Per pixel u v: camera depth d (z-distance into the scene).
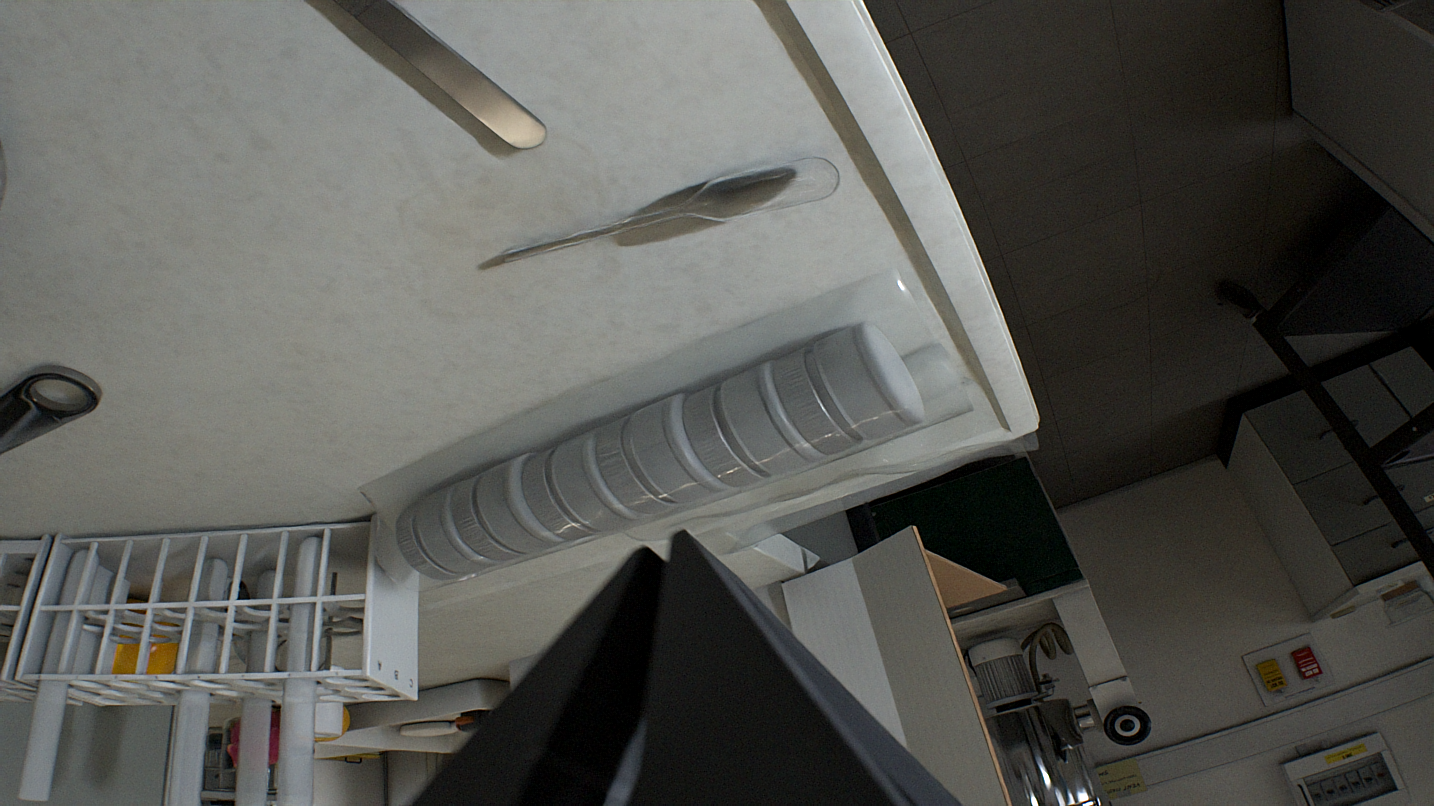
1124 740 1.771
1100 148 1.319
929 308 0.287
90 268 0.198
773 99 0.194
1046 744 1.914
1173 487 2.878
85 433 0.270
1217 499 2.762
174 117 0.163
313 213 0.201
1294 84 1.177
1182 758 2.267
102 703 0.340
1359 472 1.997
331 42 0.157
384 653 0.336
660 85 0.185
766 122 0.201
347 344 0.253
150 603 0.322
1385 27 0.821
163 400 0.261
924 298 0.281
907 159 0.216
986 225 1.473
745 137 0.204
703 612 0.055
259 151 0.179
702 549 0.068
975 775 0.377
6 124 0.150
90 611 0.324
